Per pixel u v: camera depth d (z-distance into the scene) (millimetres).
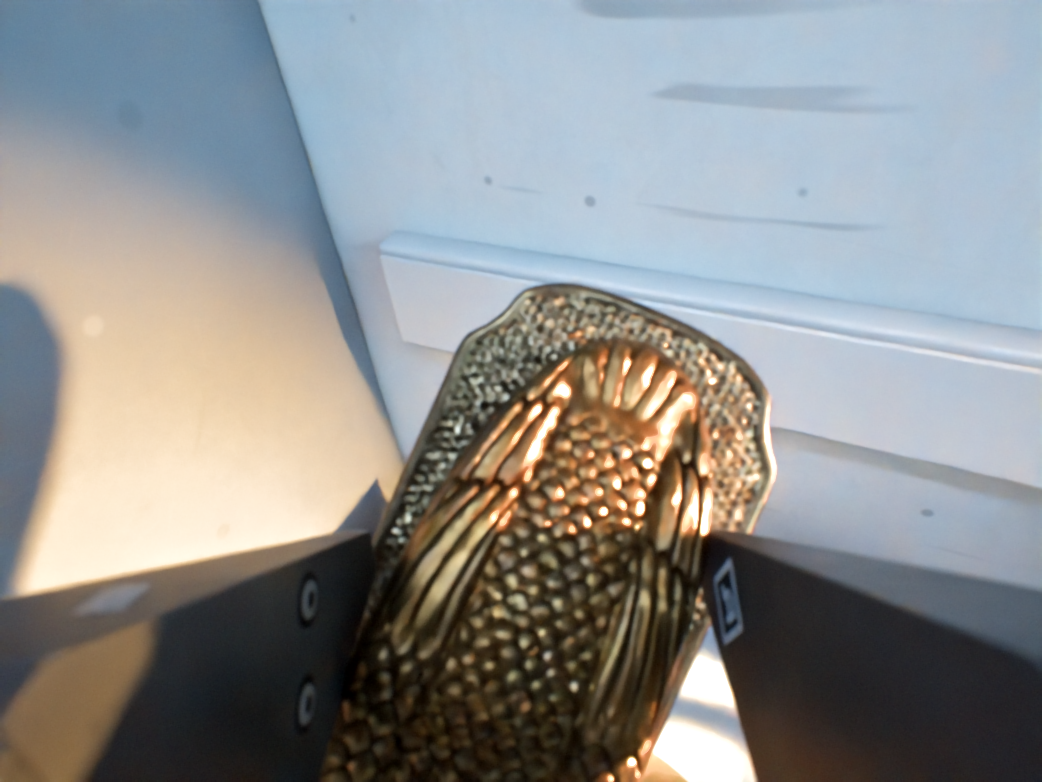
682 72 222
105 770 51
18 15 197
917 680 58
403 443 452
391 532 144
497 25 239
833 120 213
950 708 53
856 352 240
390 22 255
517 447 122
